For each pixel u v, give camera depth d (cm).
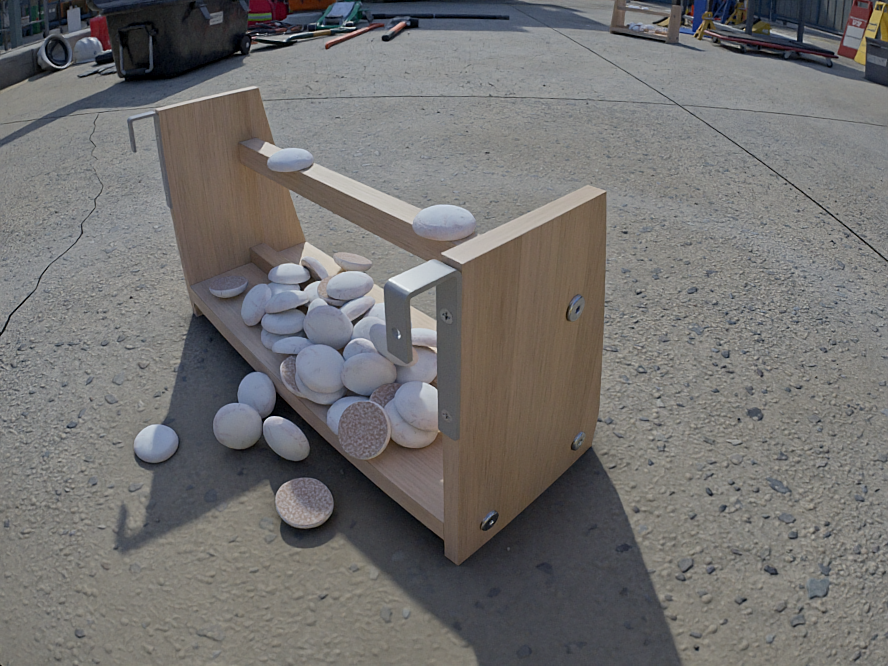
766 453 43.2
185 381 50.6
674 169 111.6
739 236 83.8
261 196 63.4
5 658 18.9
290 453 41.5
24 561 27.3
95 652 22.8
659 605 30.8
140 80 207.1
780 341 58.5
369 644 28.4
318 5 392.6
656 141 129.4
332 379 42.9
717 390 51.7
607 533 37.2
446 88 174.4
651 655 27.1
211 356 54.7
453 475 30.8
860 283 69.8
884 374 51.0
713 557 34.0
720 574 32.5
